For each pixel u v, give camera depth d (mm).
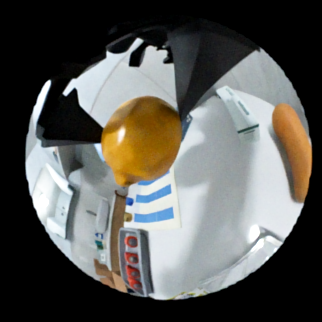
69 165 415
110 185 782
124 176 64
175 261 81
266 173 71
